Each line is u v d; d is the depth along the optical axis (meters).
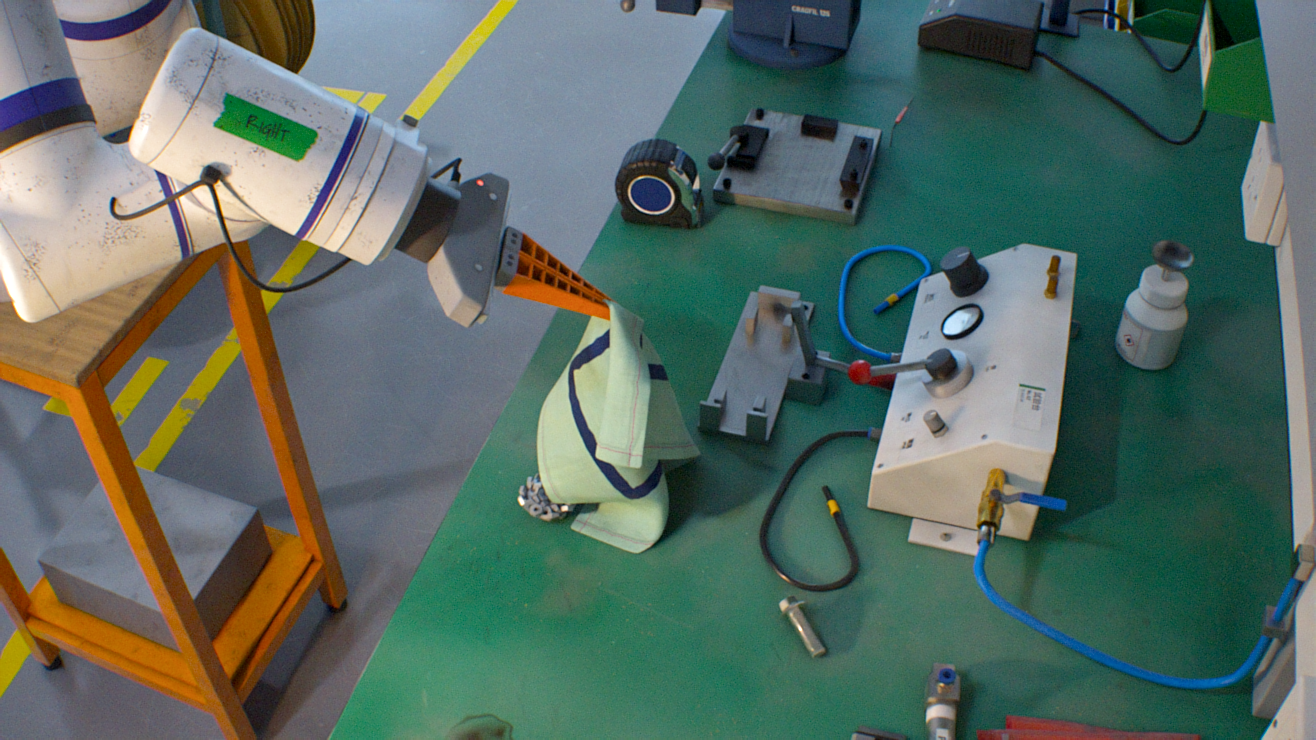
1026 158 1.486
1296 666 0.814
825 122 1.487
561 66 3.205
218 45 0.829
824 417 1.189
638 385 0.977
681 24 3.355
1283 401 1.200
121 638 1.806
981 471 1.041
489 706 0.972
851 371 1.124
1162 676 0.963
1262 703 0.936
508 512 1.110
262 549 1.893
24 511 2.171
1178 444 1.161
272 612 1.848
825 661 1.001
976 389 1.076
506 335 2.496
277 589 1.878
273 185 0.842
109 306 1.373
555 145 2.953
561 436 1.052
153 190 0.907
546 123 3.019
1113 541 1.081
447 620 1.029
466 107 3.075
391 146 0.873
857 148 1.445
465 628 1.024
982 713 0.964
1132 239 1.379
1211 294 1.314
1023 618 0.955
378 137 0.870
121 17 1.251
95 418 1.340
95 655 1.800
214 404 2.366
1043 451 1.008
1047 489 1.124
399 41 3.316
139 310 1.375
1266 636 0.885
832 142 1.475
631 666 0.999
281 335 2.501
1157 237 1.382
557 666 0.999
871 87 1.592
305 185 0.846
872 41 1.675
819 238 1.375
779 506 1.114
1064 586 1.049
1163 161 1.488
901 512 1.100
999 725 0.956
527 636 1.019
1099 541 1.082
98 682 1.921
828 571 1.064
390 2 3.477
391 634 1.019
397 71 3.205
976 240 1.374
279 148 0.833
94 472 2.241
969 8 1.620
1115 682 0.980
